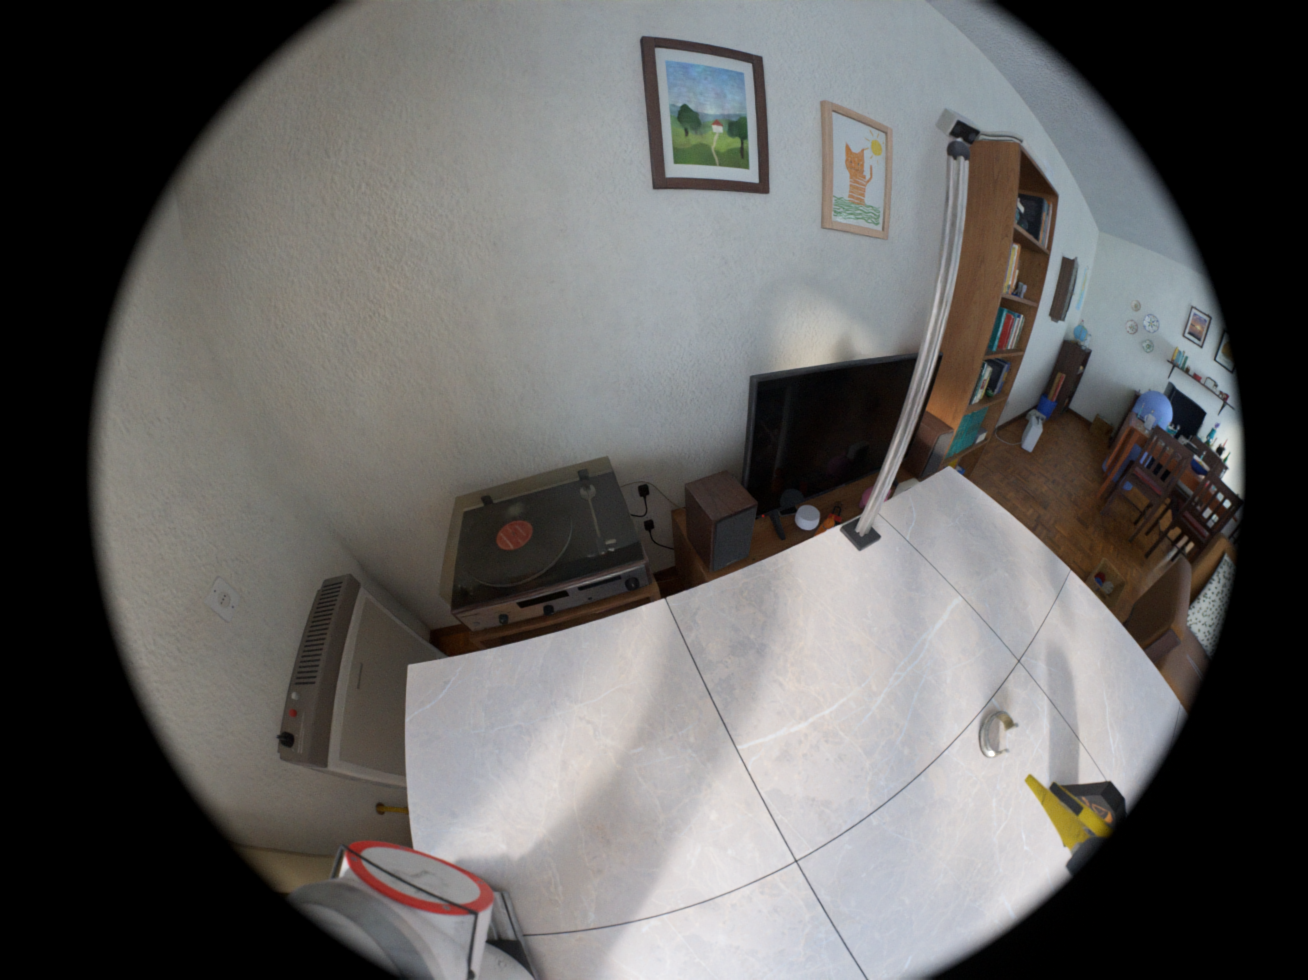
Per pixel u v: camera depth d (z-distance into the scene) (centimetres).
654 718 35.1
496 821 23.1
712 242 73.8
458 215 51.1
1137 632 44.9
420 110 32.2
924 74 43.3
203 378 31.2
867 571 49.2
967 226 78.8
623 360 86.4
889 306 103.6
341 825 28.8
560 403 87.3
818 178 68.1
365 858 7.0
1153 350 111.6
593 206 60.3
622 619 47.1
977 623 37.0
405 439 75.5
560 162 51.6
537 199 55.3
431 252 53.4
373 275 50.2
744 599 48.3
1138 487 95.2
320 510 73.8
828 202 71.5
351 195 37.1
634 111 48.0
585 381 86.2
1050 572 39.0
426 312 60.7
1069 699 20.7
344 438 67.2
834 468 104.3
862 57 41.3
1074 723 17.5
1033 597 36.7
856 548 53.0
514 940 9.7
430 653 94.9
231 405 41.7
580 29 30.6
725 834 22.8
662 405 98.8
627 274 72.9
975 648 34.0
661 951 11.2
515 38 28.1
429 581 106.8
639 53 38.0
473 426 81.6
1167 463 67.4
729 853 20.9
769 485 96.7
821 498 117.4
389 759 49.9
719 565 94.6
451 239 53.6
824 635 41.8
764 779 27.6
